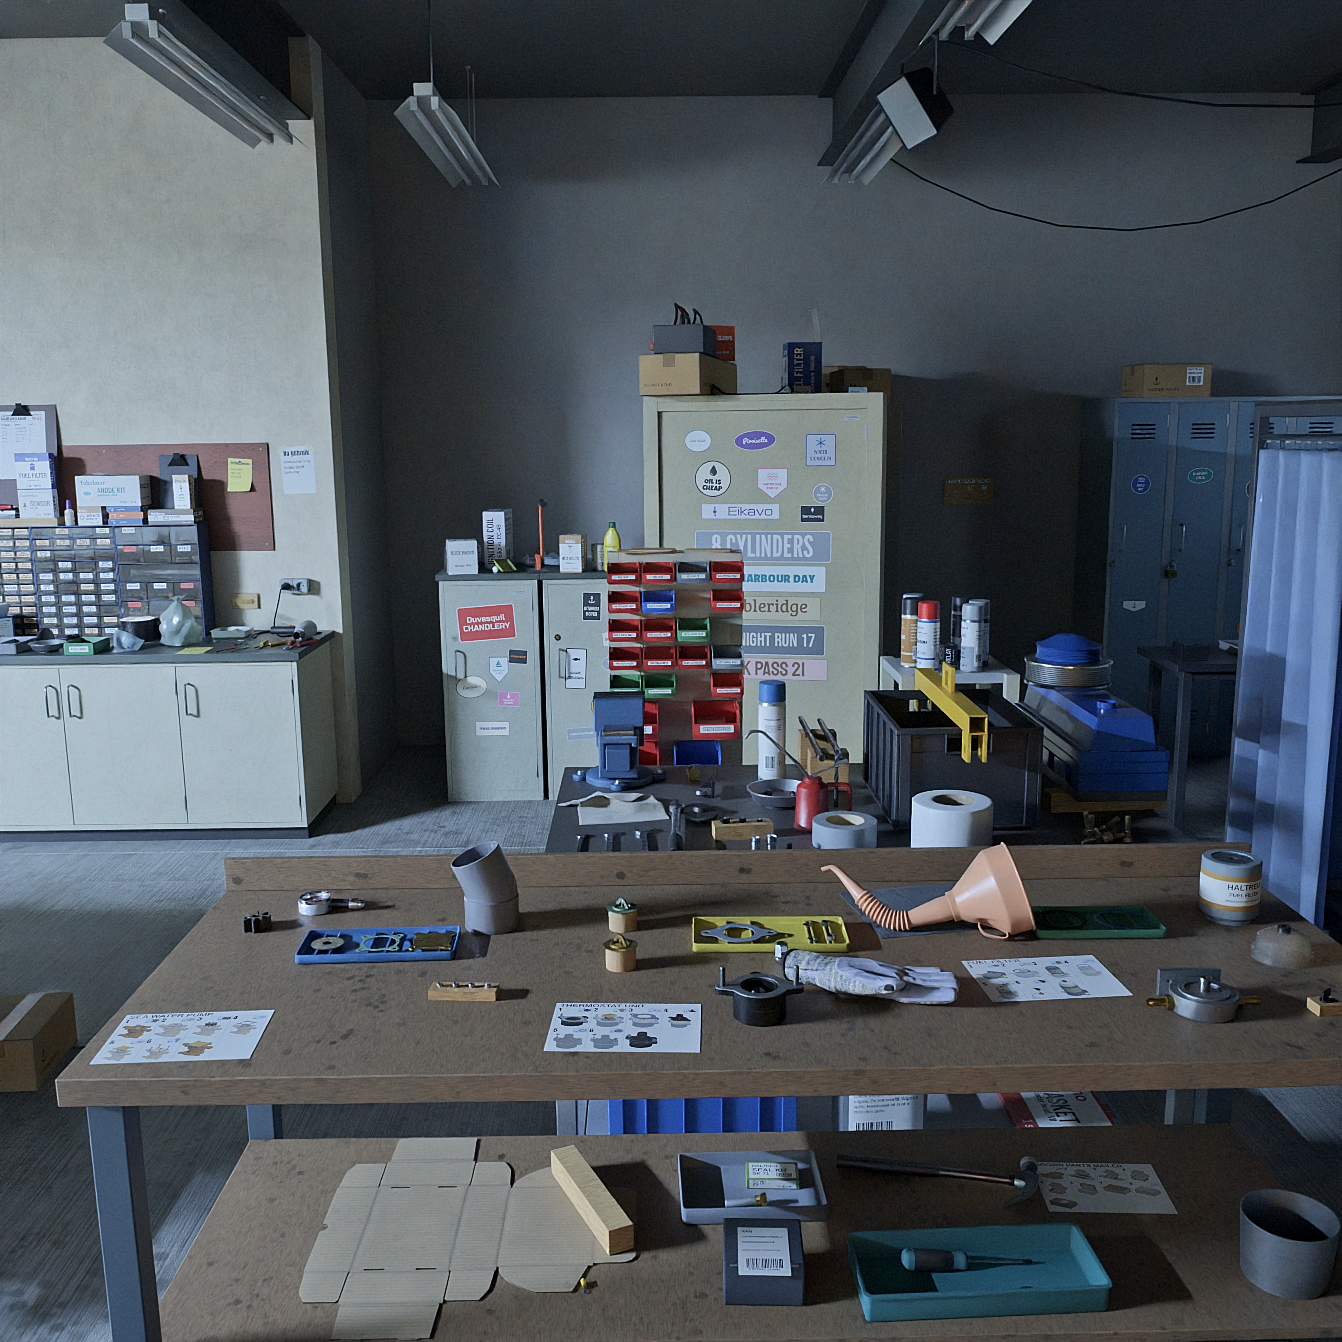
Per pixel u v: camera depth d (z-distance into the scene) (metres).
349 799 6.137
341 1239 2.087
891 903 2.267
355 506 6.281
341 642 5.997
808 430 5.108
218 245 5.664
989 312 6.856
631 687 4.267
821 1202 2.171
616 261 6.788
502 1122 3.285
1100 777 2.701
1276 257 6.817
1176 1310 1.897
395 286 6.800
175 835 5.601
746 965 2.016
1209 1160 2.285
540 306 6.827
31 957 4.357
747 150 6.692
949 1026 1.801
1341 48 5.879
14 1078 3.452
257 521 5.881
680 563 4.193
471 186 6.711
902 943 2.094
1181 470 6.524
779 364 6.895
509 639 6.007
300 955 2.034
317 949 2.069
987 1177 2.217
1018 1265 2.001
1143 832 2.646
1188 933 2.118
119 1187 1.736
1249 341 6.896
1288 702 4.347
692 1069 1.690
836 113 6.527
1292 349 6.906
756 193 6.732
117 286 5.692
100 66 5.522
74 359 5.748
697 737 4.158
